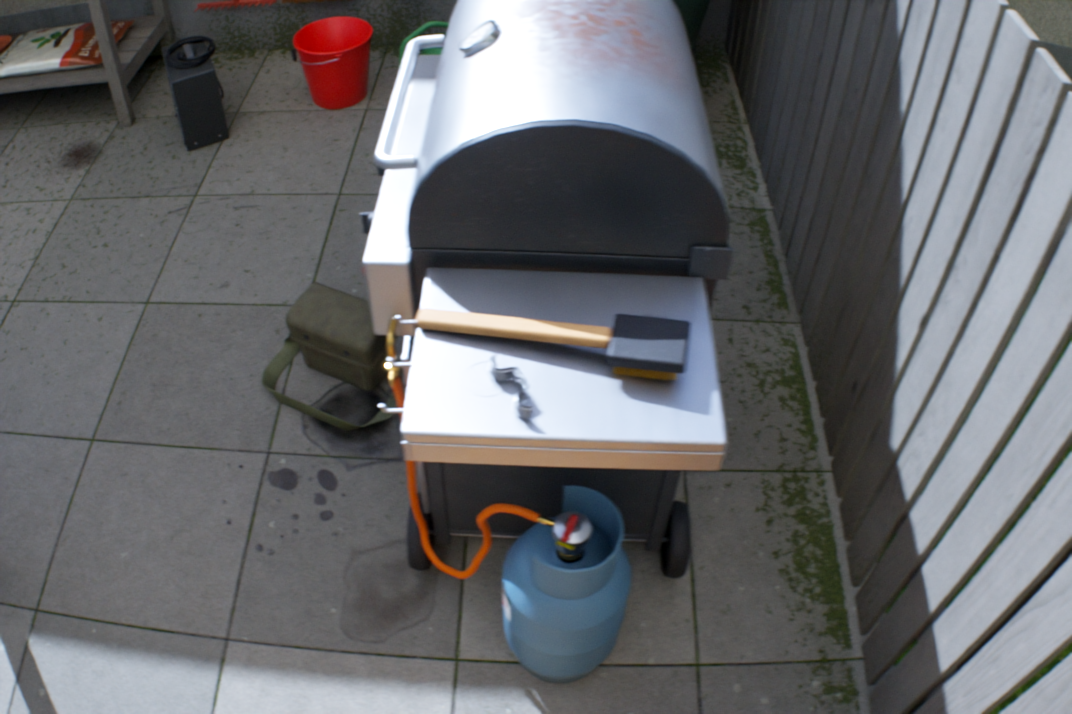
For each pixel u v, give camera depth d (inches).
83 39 117.84
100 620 70.06
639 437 42.73
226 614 71.32
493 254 50.27
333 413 85.98
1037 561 42.10
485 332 46.14
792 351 92.59
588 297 48.95
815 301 87.04
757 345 93.06
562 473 65.95
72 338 92.14
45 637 68.22
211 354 90.88
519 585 59.30
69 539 75.14
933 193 58.23
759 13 109.63
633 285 49.65
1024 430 44.94
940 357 57.14
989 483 48.86
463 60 52.42
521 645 63.68
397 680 68.22
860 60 72.17
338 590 73.48
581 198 47.07
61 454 81.57
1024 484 44.49
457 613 72.45
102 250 102.01
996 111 47.87
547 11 52.42
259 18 130.64
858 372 73.95
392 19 131.32
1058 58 126.92
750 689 67.89
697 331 47.42
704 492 80.83
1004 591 45.47
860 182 73.95
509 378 44.71
